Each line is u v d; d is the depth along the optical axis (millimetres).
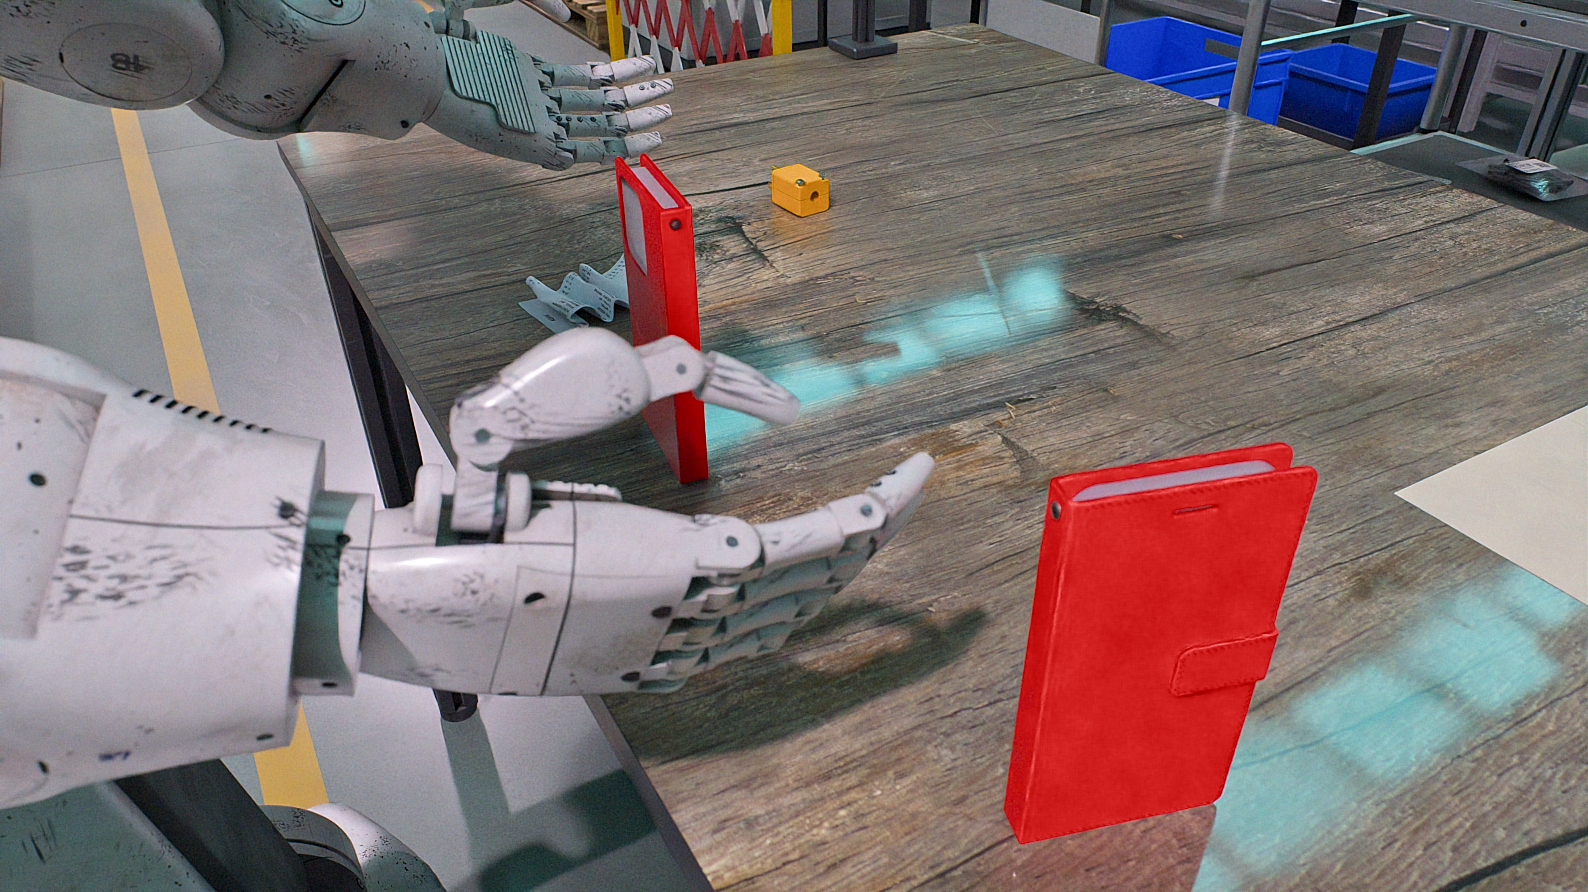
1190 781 427
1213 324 767
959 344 748
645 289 595
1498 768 452
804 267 849
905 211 937
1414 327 760
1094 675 381
